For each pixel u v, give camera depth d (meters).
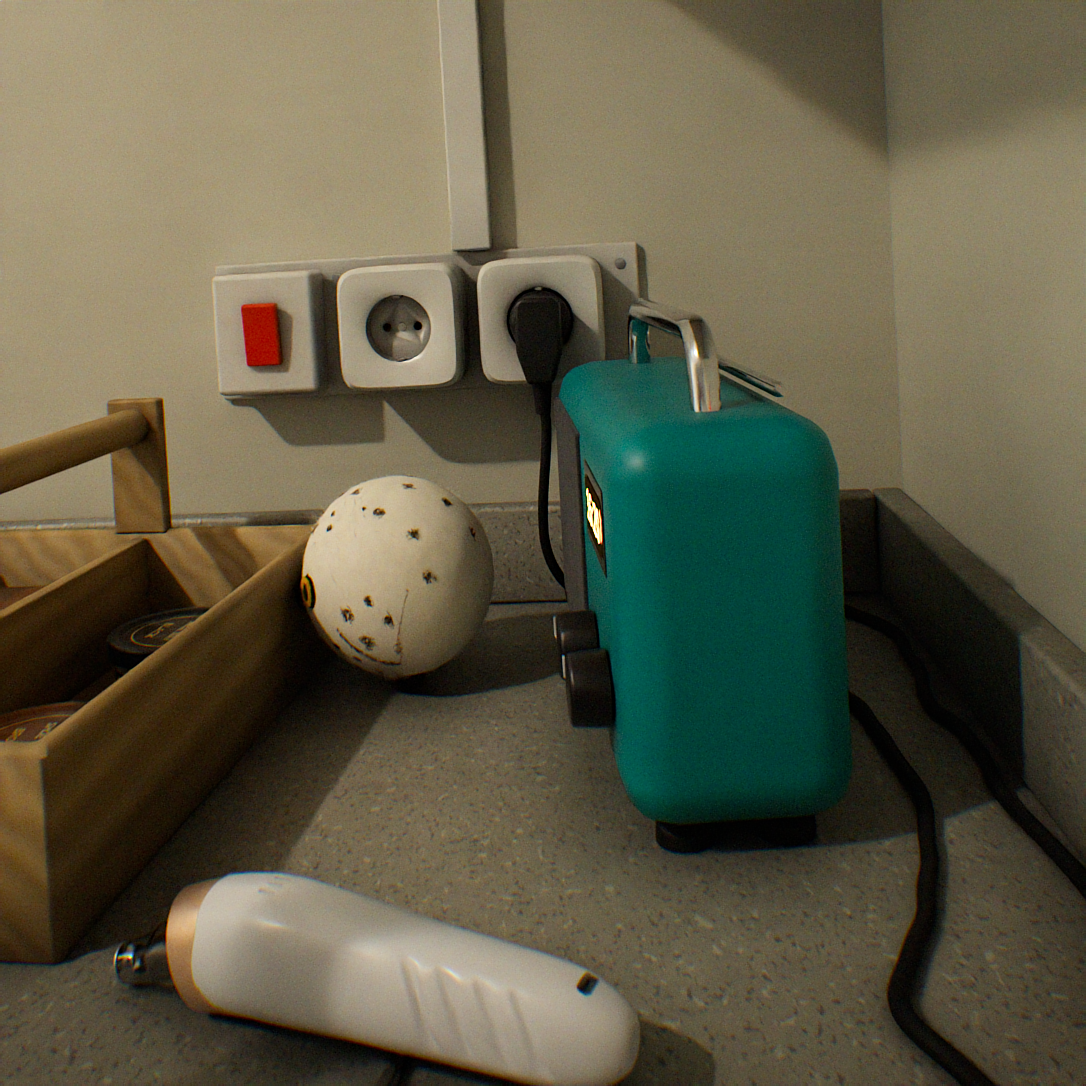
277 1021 0.338
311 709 0.594
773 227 0.743
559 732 0.549
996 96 0.523
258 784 0.513
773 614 0.418
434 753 0.534
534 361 0.683
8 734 0.487
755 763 0.420
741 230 0.744
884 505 0.704
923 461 0.687
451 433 0.767
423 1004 0.319
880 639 0.646
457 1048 0.314
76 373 0.789
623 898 0.408
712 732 0.419
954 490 0.625
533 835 0.455
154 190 0.779
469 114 0.741
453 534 0.595
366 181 0.766
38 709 0.510
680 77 0.744
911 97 0.670
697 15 0.741
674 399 0.488
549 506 0.744
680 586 0.417
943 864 0.418
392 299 0.731
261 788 0.509
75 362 0.789
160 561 0.694
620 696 0.432
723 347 0.749
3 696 0.548
